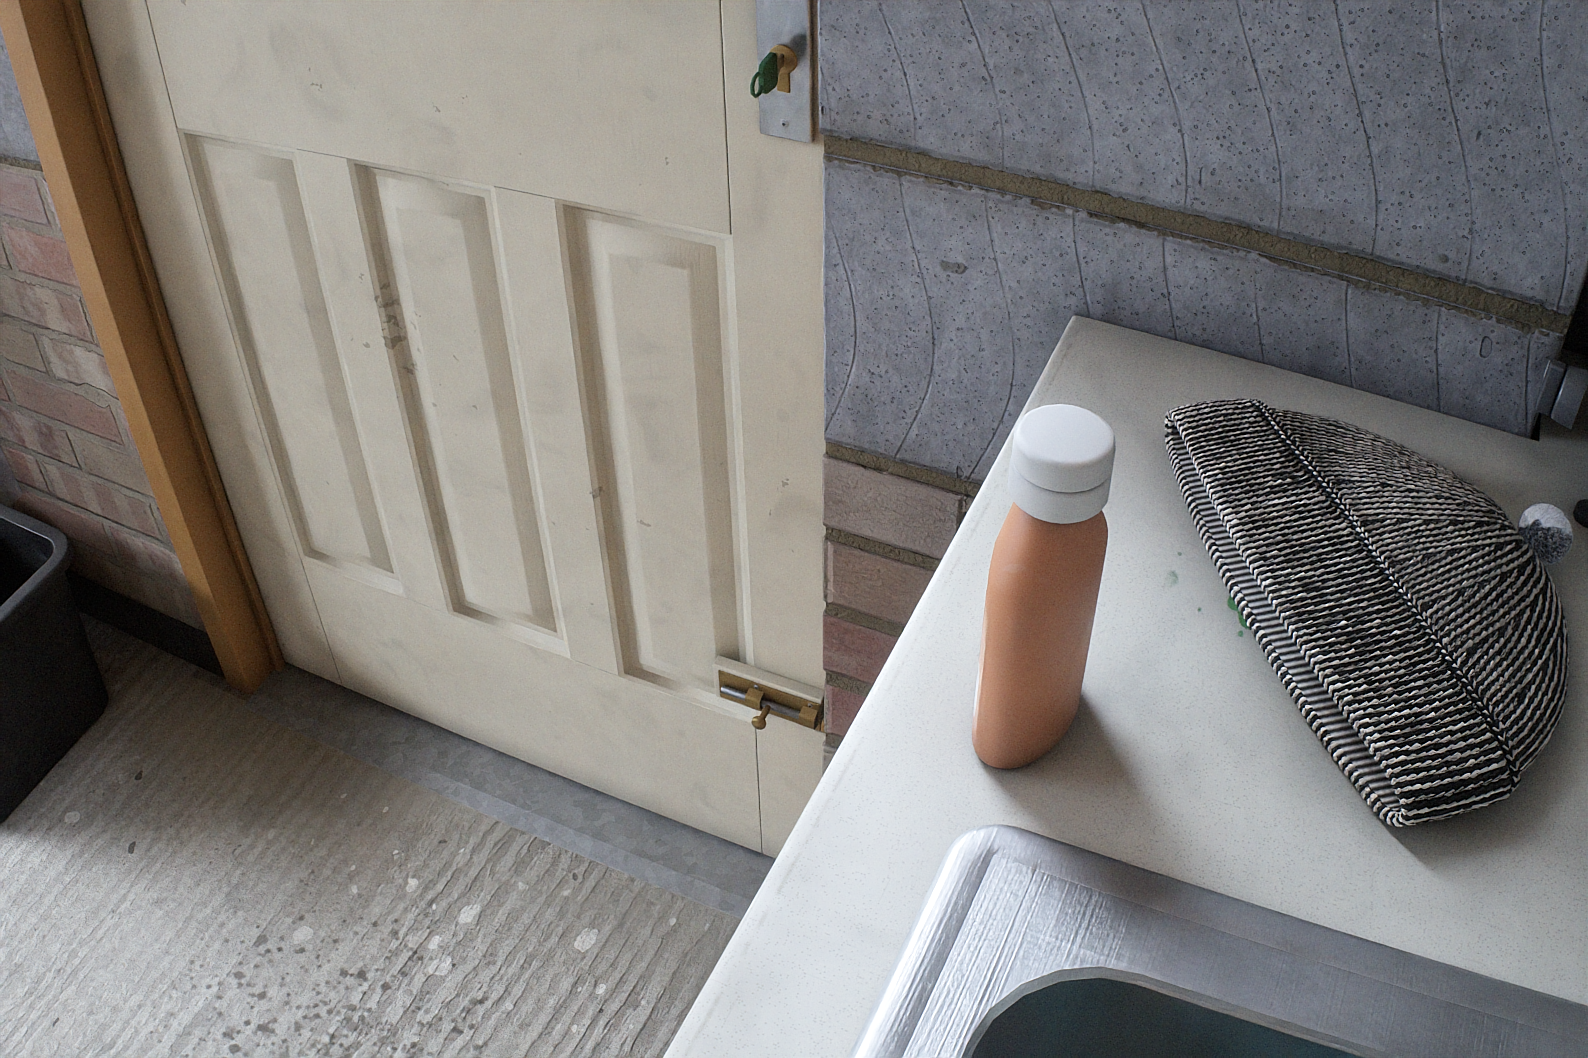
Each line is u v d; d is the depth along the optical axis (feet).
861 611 3.482
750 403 3.948
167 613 5.988
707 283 3.786
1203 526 2.214
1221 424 2.272
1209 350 2.596
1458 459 2.354
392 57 3.717
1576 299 2.204
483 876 5.337
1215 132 2.337
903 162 2.662
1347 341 2.464
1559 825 1.781
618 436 4.304
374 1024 4.861
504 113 3.678
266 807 5.580
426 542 5.054
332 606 5.634
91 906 5.208
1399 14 2.060
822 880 1.784
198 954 5.062
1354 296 2.404
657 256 3.788
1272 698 1.977
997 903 1.740
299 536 5.446
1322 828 1.807
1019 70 2.430
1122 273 2.594
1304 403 2.475
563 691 5.254
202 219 4.504
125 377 4.909
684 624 4.710
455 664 5.478
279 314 4.647
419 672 5.641
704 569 4.493
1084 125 2.441
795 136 3.319
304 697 5.995
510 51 3.540
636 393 4.139
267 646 6.012
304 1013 4.888
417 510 4.957
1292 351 2.530
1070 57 2.371
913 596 3.371
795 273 3.600
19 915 5.163
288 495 5.310
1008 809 1.855
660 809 5.473
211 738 5.849
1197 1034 1.663
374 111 3.870
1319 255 2.396
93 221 4.491
